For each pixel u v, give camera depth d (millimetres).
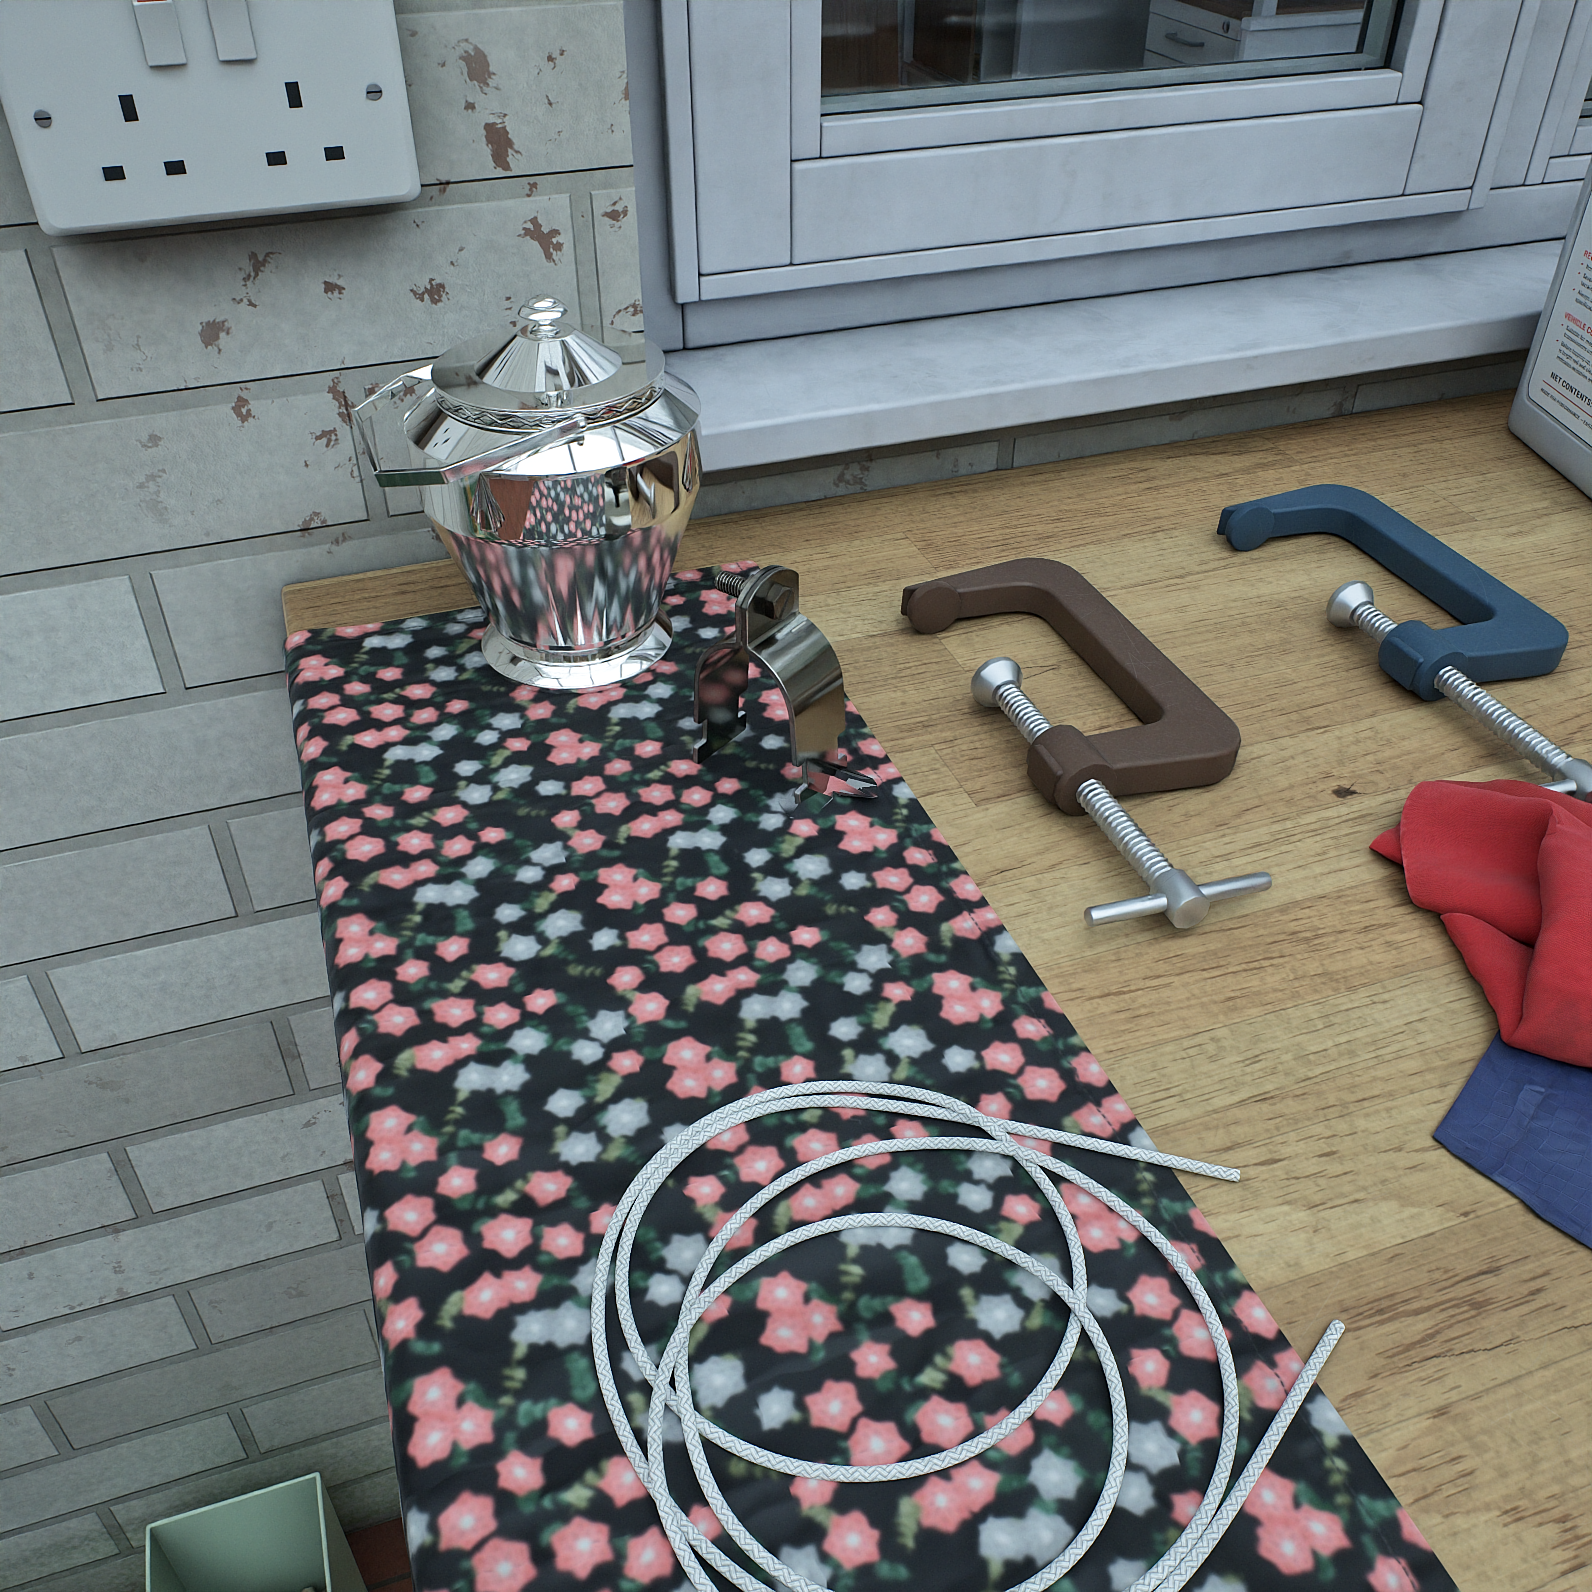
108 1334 972
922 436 730
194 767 747
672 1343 372
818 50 693
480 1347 378
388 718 608
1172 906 493
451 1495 346
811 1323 385
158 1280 958
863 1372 374
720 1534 341
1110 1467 351
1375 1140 434
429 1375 370
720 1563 333
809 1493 349
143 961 807
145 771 739
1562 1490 349
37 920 769
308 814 561
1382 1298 391
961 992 482
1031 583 665
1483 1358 377
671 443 563
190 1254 954
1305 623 670
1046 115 750
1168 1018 473
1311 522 730
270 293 626
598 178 644
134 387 630
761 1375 373
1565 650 651
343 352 651
